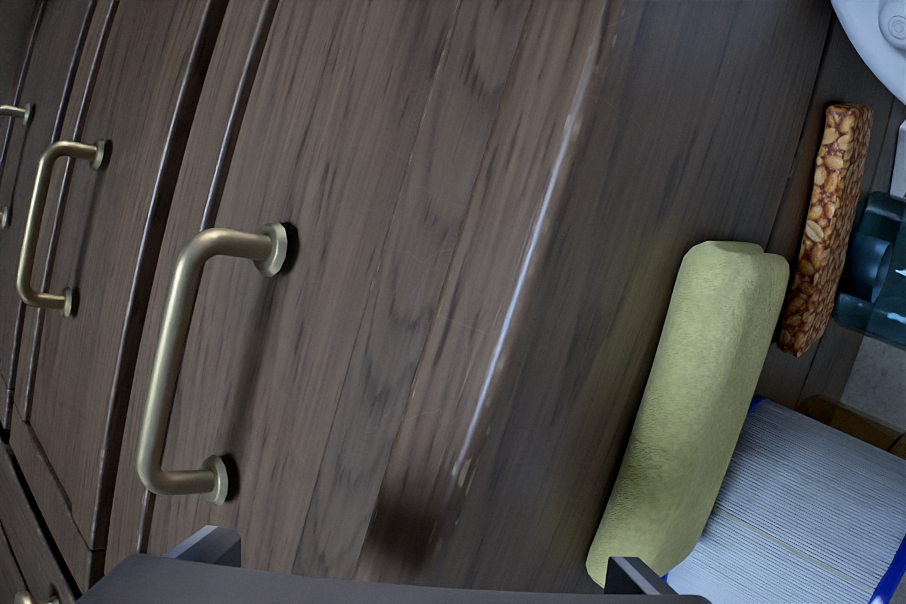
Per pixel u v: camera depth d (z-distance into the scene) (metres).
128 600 0.084
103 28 0.446
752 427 0.295
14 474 0.510
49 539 0.451
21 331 0.530
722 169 0.218
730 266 0.203
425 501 0.180
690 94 0.189
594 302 0.188
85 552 0.385
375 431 0.217
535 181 0.165
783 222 0.277
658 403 0.217
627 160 0.177
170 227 0.327
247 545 0.272
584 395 0.201
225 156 0.301
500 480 0.185
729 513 0.277
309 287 0.255
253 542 0.269
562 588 0.240
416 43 0.228
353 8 0.254
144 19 0.404
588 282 0.182
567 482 0.213
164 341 0.241
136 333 0.363
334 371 0.242
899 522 0.238
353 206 0.242
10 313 0.542
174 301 0.239
